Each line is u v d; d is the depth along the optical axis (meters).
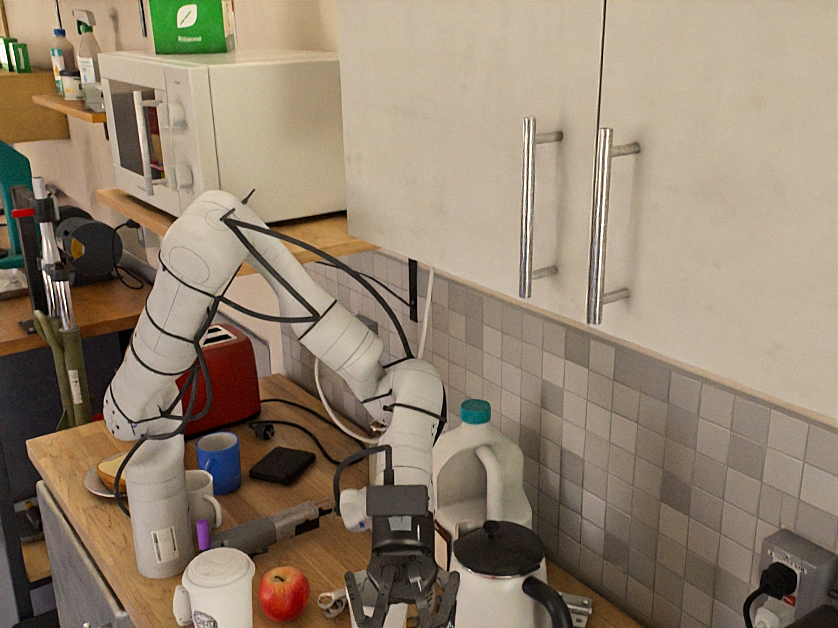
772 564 1.077
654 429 1.258
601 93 0.785
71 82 2.806
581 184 0.827
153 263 2.961
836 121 0.620
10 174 3.128
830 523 1.063
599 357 1.317
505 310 1.475
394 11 1.010
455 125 0.962
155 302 1.155
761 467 1.124
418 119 1.016
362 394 1.159
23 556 2.859
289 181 1.525
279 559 1.514
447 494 1.384
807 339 0.672
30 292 2.571
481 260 0.975
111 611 1.536
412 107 1.020
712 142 0.703
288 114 1.491
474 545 1.151
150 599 1.424
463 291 1.561
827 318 0.656
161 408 1.385
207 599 1.185
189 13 1.640
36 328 2.432
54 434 1.967
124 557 1.531
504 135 0.901
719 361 0.742
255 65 1.436
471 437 1.371
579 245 0.846
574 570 1.478
